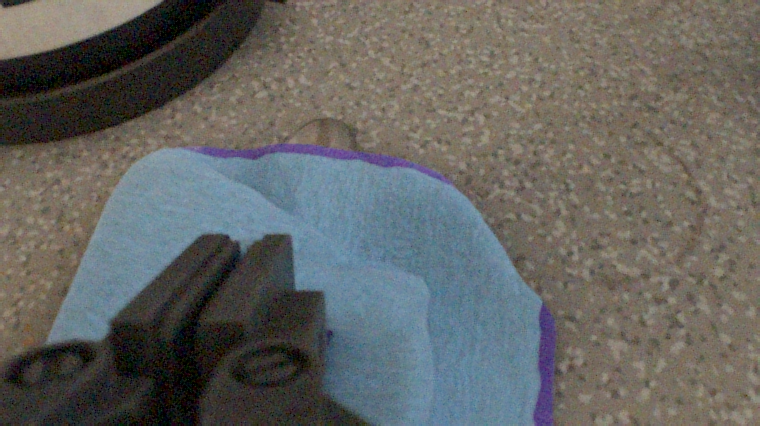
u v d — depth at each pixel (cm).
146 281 13.3
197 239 9.4
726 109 19.3
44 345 6.1
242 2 21.6
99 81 18.4
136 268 13.4
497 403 13.5
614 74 20.6
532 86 20.4
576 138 18.8
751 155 18.0
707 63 20.7
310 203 16.1
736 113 19.2
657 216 16.8
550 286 15.6
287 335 7.5
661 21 22.3
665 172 17.8
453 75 20.9
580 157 18.3
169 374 6.6
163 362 6.6
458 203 15.9
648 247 16.2
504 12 23.1
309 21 23.3
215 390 5.3
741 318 14.8
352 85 20.9
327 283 11.1
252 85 21.1
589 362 14.3
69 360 5.9
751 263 15.7
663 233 16.5
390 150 18.9
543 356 13.9
